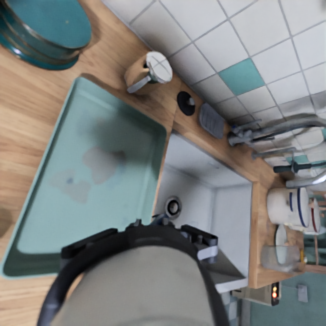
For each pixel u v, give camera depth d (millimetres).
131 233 99
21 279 259
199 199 974
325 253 2040
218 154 708
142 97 451
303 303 2001
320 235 2120
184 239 138
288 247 838
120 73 412
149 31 448
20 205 266
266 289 1953
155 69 378
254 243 874
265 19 402
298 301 2030
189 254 112
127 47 433
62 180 305
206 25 424
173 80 542
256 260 844
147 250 97
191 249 128
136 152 417
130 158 404
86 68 357
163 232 128
